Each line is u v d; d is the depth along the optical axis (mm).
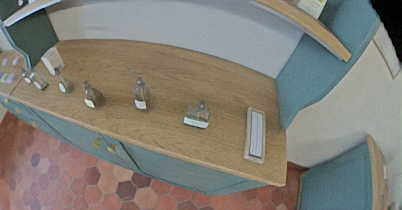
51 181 1102
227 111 433
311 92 273
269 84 494
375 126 267
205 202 1079
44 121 726
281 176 351
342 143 573
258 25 354
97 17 491
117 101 442
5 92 496
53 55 444
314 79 258
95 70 504
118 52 547
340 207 464
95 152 986
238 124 416
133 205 1065
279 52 401
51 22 514
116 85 469
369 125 309
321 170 797
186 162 467
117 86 467
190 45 538
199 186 838
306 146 808
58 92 465
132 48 556
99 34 583
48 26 515
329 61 188
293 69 369
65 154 1211
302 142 796
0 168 1092
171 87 465
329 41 128
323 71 217
